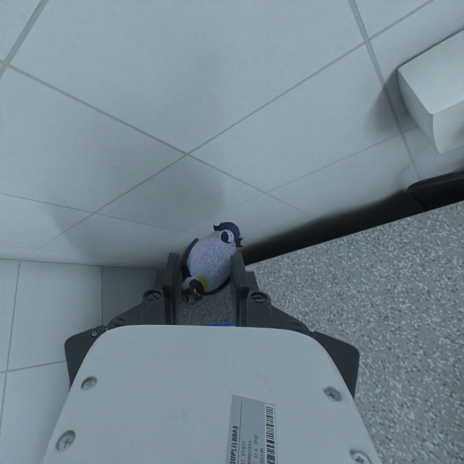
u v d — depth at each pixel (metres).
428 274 0.346
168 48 0.163
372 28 0.171
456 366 0.312
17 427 0.372
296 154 0.290
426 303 0.341
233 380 0.098
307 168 0.321
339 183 0.372
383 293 0.370
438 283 0.338
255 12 0.152
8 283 0.433
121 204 0.333
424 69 0.189
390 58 0.194
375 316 0.369
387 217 0.553
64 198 0.301
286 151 0.282
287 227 0.515
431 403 0.317
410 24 0.172
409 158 0.336
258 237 0.546
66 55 0.158
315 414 0.088
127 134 0.224
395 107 0.244
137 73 0.175
